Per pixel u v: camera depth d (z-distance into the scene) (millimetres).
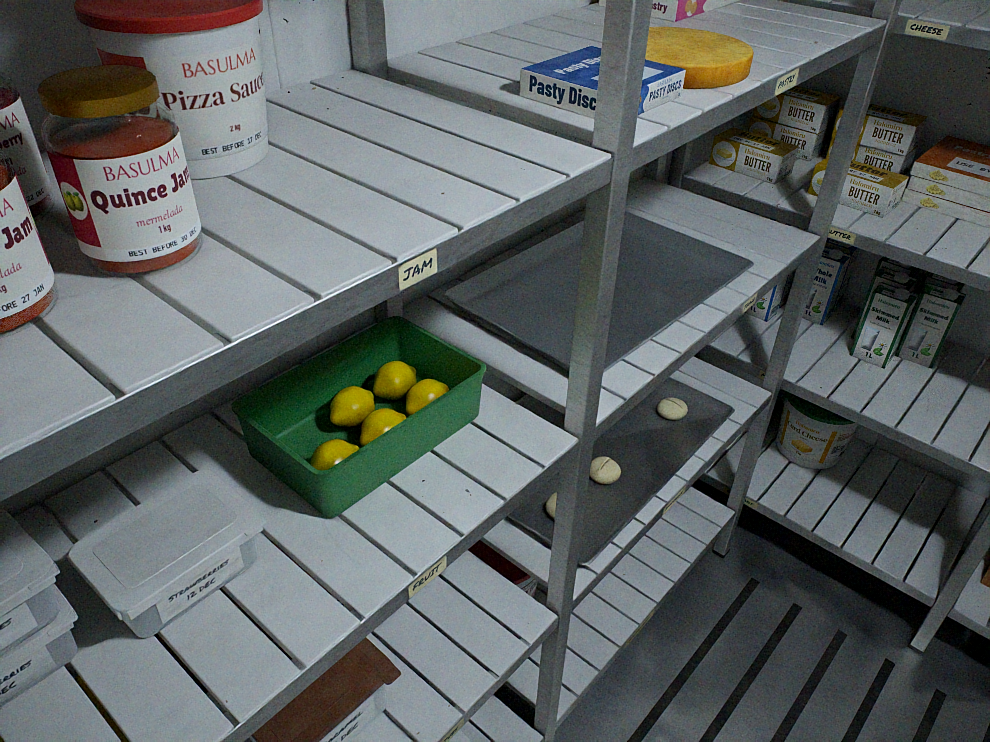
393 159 817
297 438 1081
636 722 1844
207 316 576
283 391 1058
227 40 704
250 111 761
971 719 1868
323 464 975
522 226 770
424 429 1028
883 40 1373
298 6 973
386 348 1183
